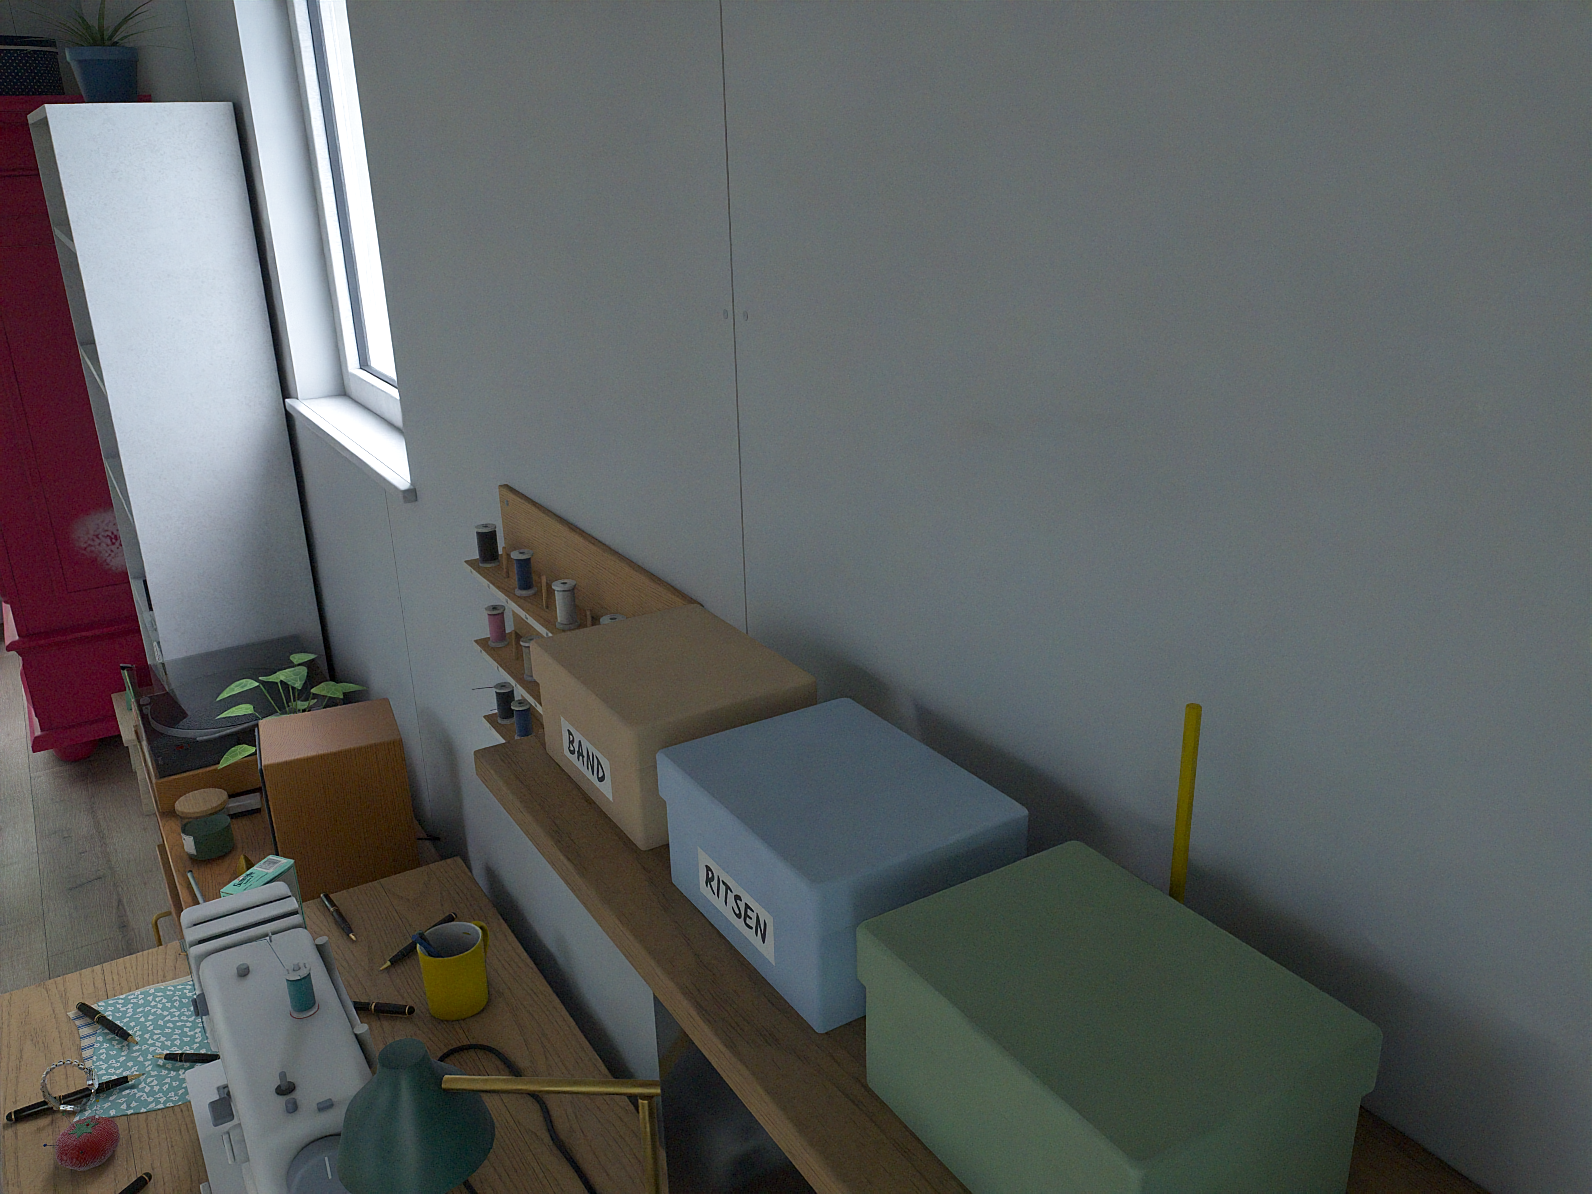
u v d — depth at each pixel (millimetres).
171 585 2602
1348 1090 500
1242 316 558
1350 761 557
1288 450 551
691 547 1096
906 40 714
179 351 2487
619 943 745
